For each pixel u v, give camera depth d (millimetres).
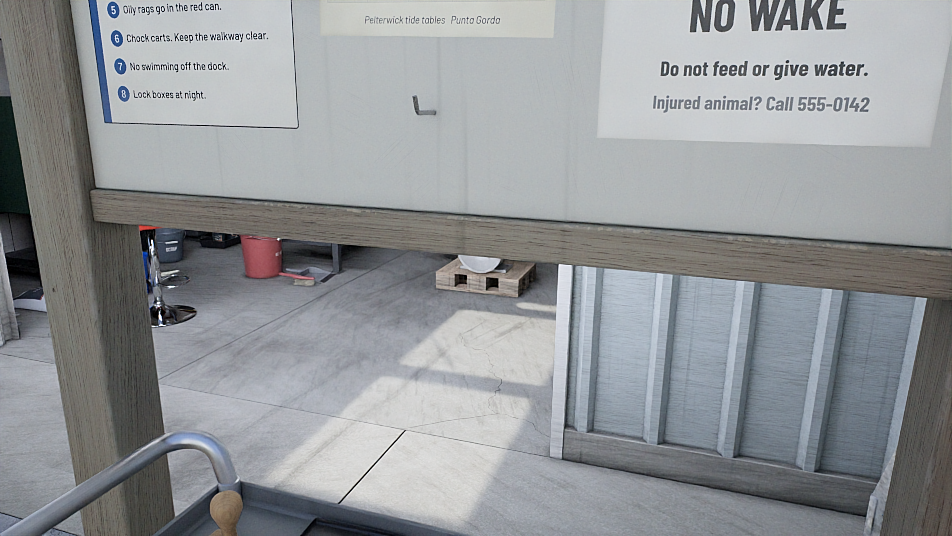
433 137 649
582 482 2313
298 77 682
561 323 2324
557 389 2391
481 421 2739
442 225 658
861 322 2029
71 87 771
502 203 642
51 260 834
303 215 709
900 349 2011
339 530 720
